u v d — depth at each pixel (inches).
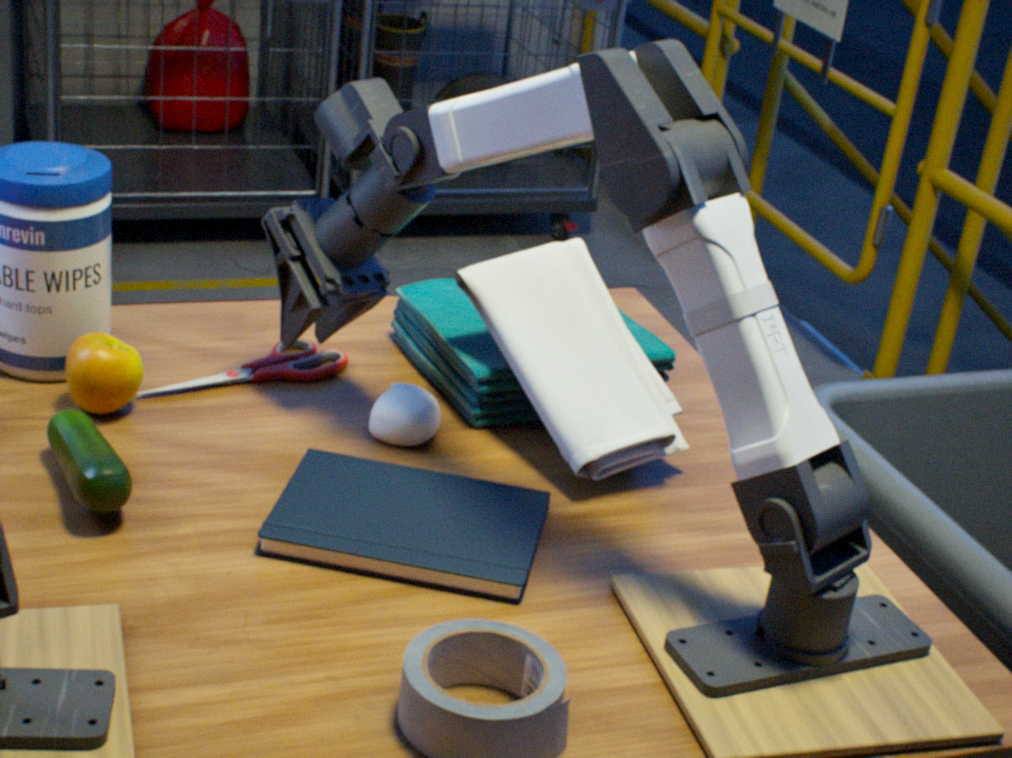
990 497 83.59
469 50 188.82
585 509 53.20
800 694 44.61
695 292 44.62
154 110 169.15
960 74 123.57
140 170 158.16
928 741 43.49
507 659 43.54
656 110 43.82
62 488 50.75
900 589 50.92
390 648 45.12
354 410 57.65
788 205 326.40
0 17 148.56
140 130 168.92
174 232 159.25
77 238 54.74
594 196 165.55
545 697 41.03
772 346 44.12
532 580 49.03
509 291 56.55
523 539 49.70
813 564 44.99
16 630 43.25
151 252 154.11
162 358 59.64
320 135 152.84
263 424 55.96
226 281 149.86
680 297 45.05
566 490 54.19
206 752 40.36
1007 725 45.11
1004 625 62.47
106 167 55.28
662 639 46.24
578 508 53.21
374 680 43.74
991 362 266.19
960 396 79.99
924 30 123.91
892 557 52.64
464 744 40.42
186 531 49.33
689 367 64.09
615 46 158.32
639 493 54.56
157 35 166.97
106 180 55.06
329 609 46.48
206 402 56.94
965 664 47.58
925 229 129.50
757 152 165.22
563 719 41.20
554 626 46.98
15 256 54.55
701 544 52.03
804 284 288.29
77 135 165.31
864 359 261.50
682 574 49.48
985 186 130.76
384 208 53.18
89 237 55.10
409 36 159.23
